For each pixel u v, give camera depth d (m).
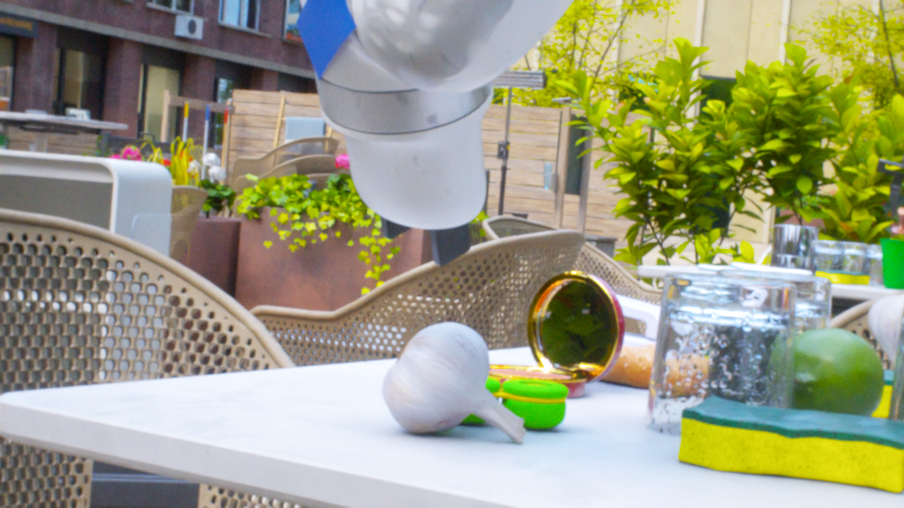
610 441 0.792
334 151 9.200
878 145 5.054
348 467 0.657
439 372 0.745
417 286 2.384
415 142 0.652
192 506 2.071
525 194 14.748
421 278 2.379
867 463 0.712
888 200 5.061
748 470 0.723
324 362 2.478
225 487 0.694
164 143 9.846
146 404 0.787
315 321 2.453
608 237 13.969
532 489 0.642
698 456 0.733
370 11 0.586
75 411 0.746
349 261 6.203
